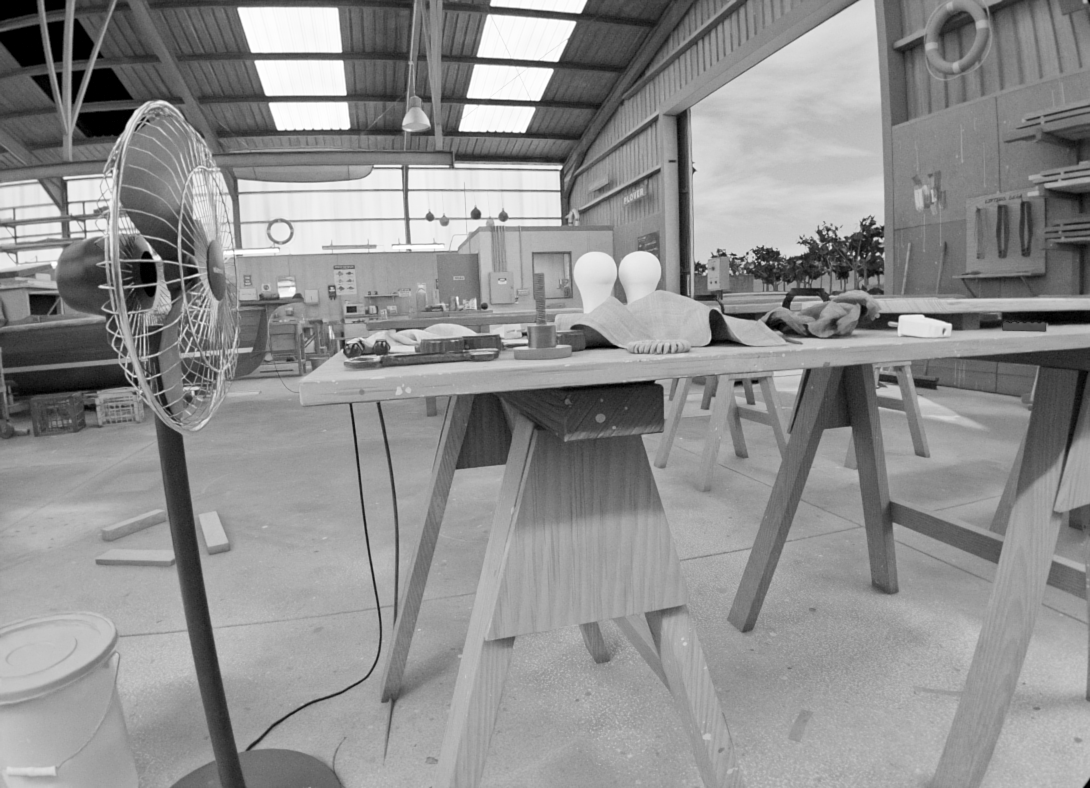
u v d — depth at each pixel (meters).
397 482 2.757
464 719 0.560
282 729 1.066
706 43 8.389
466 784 0.562
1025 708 0.960
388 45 9.552
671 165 9.633
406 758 0.992
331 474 2.950
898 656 1.194
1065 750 0.818
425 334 0.784
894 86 5.120
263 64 9.593
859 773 0.882
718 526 2.033
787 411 4.121
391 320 0.912
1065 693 0.970
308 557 1.908
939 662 1.152
